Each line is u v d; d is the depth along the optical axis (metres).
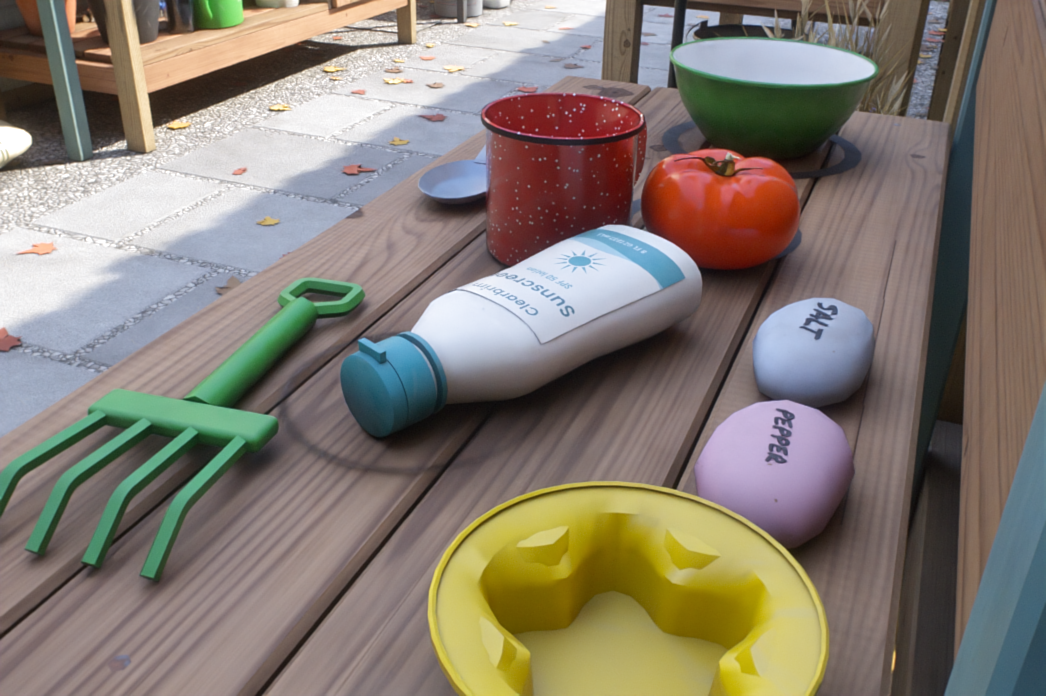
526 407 0.429
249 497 0.370
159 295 1.896
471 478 0.384
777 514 0.336
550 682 0.293
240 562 0.339
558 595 0.306
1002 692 0.163
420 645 0.308
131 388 0.435
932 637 0.743
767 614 0.285
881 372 0.464
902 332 0.499
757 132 0.699
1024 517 0.166
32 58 2.629
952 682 0.204
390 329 0.488
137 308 1.847
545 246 0.532
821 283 0.548
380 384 0.382
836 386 0.421
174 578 0.331
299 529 0.355
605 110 0.569
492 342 0.406
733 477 0.346
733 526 0.310
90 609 0.318
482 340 0.406
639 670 0.298
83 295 1.887
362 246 0.576
